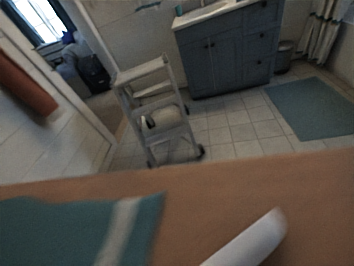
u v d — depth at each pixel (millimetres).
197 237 174
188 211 196
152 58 1957
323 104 1293
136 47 1871
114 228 205
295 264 138
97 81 2957
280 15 1205
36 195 306
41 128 1041
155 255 175
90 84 3236
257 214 172
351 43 1247
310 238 146
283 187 181
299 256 140
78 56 2966
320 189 169
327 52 1411
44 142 1045
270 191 183
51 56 4418
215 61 1495
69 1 1490
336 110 1215
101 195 256
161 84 1310
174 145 1511
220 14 1209
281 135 1225
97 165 1457
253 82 1703
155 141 1206
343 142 1046
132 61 2002
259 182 193
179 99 1064
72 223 231
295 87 1523
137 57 1960
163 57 1027
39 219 254
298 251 143
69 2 1496
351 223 144
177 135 1180
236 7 1170
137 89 2309
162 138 1204
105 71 2788
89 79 2915
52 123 1116
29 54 1026
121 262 176
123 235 196
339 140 1062
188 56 1485
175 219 195
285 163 199
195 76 1630
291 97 1455
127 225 201
